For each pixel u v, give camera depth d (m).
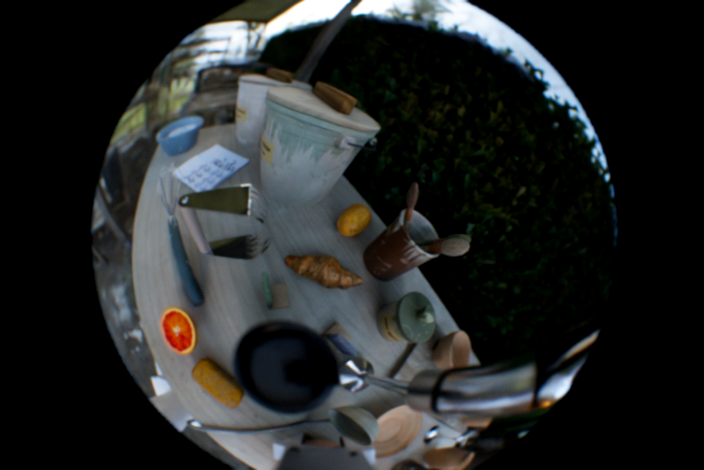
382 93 0.497
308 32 0.496
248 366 0.074
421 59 0.322
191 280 0.162
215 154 0.325
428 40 0.237
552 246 0.251
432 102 0.388
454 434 0.144
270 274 0.273
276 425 0.107
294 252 0.323
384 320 0.295
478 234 0.471
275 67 0.874
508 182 0.331
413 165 0.560
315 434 0.119
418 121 0.464
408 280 0.436
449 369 0.098
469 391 0.057
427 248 0.299
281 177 0.306
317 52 0.395
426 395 0.084
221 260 0.233
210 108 0.387
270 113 0.204
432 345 0.325
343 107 0.219
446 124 0.406
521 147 0.259
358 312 0.315
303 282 0.297
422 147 0.492
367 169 0.750
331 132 0.228
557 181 0.188
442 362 0.250
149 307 0.092
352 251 0.399
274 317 0.234
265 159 0.287
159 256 0.148
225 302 0.201
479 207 0.437
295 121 0.203
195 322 0.149
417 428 0.151
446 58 0.255
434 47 0.238
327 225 0.406
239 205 0.170
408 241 0.281
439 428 0.169
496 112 0.274
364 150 0.705
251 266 0.261
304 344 0.106
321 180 0.336
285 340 0.102
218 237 0.249
